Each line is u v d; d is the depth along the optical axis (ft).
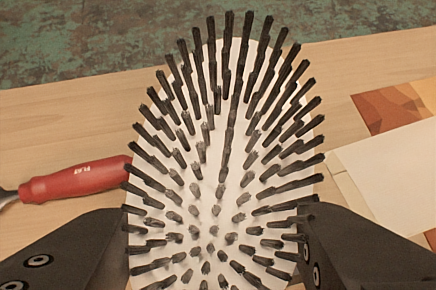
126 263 0.524
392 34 1.653
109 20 6.383
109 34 6.211
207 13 6.329
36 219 1.309
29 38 6.283
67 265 0.395
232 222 0.538
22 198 1.295
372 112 1.445
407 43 1.622
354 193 1.283
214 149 0.558
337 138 1.404
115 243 0.470
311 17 6.147
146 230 0.536
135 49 6.003
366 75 1.546
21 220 1.310
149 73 1.616
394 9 6.144
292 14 6.205
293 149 0.511
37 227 1.294
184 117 0.499
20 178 1.395
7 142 1.479
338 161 1.342
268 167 0.555
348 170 1.318
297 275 1.093
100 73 5.790
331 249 0.409
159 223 0.513
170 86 0.556
